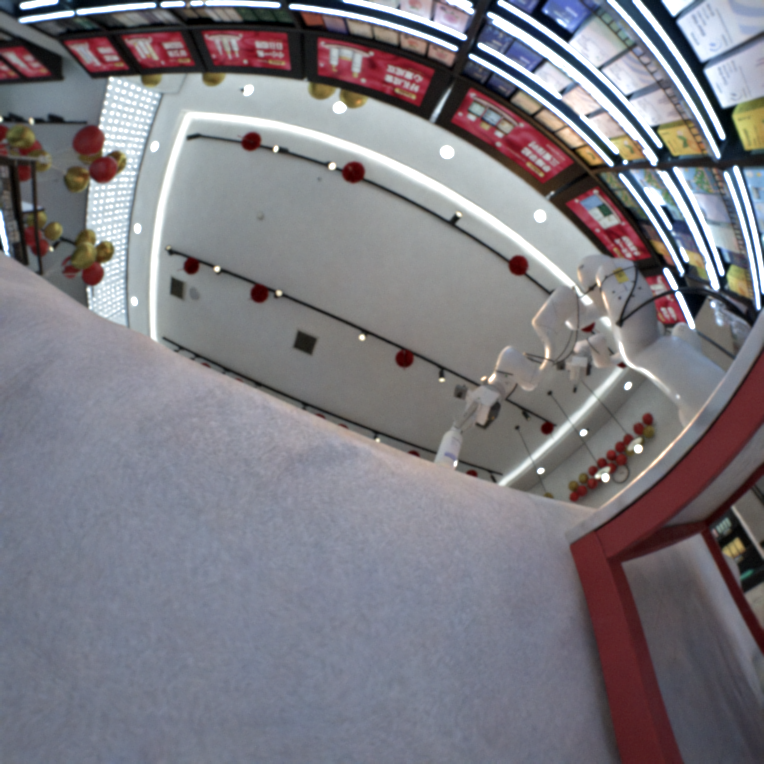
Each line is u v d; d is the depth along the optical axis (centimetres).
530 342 341.2
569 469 446.0
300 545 12.8
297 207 246.4
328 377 382.9
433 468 28.7
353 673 7.9
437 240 270.5
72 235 124.3
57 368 8.6
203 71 57.2
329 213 252.6
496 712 6.7
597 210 108.5
